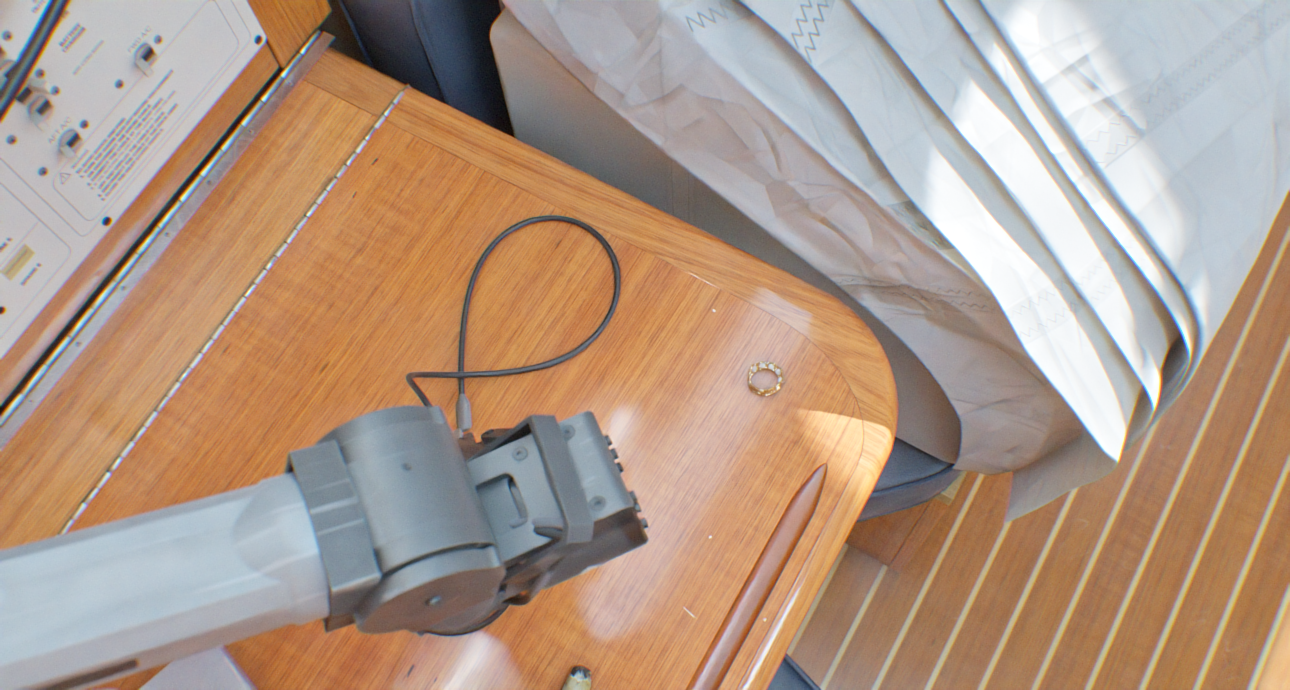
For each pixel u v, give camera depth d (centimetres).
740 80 76.8
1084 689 149.0
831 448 80.9
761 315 84.8
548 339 84.8
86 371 85.4
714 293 85.6
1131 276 80.8
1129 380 81.7
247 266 88.1
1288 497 157.0
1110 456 80.7
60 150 77.2
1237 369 164.0
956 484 122.7
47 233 79.6
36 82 72.2
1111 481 158.8
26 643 38.3
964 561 155.6
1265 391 162.7
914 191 76.2
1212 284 82.5
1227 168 83.9
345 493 42.7
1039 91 78.8
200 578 40.9
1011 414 92.8
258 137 92.3
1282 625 150.9
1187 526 156.1
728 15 77.8
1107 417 80.1
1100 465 89.4
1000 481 159.5
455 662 76.5
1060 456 99.4
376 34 95.8
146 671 77.2
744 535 78.9
